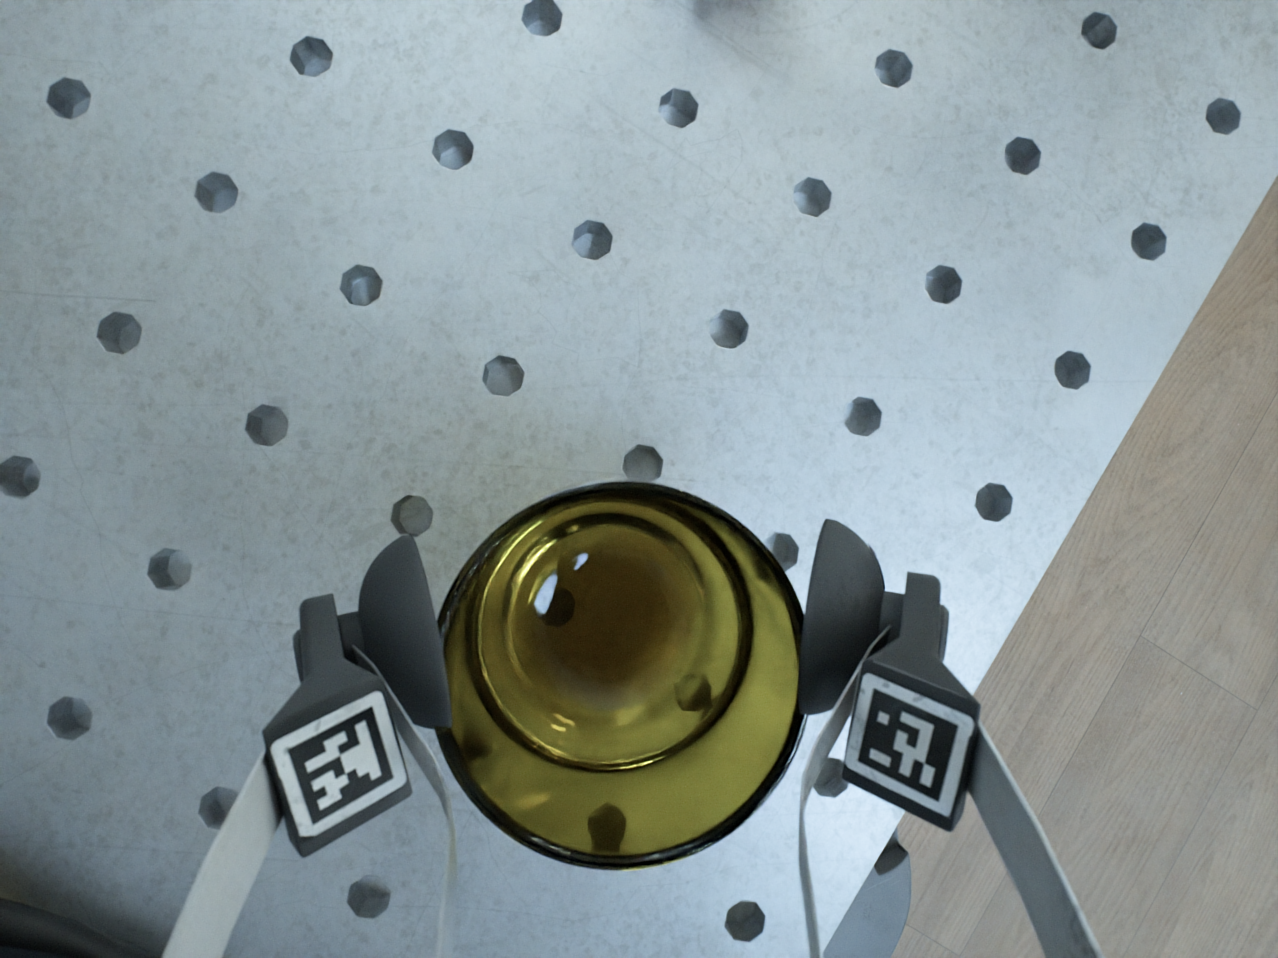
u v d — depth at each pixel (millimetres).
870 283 253
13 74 235
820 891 245
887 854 893
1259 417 1077
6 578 230
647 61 250
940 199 256
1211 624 1061
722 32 252
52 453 232
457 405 242
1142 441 1063
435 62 245
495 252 244
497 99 246
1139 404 259
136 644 232
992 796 119
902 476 252
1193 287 261
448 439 241
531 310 245
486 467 242
